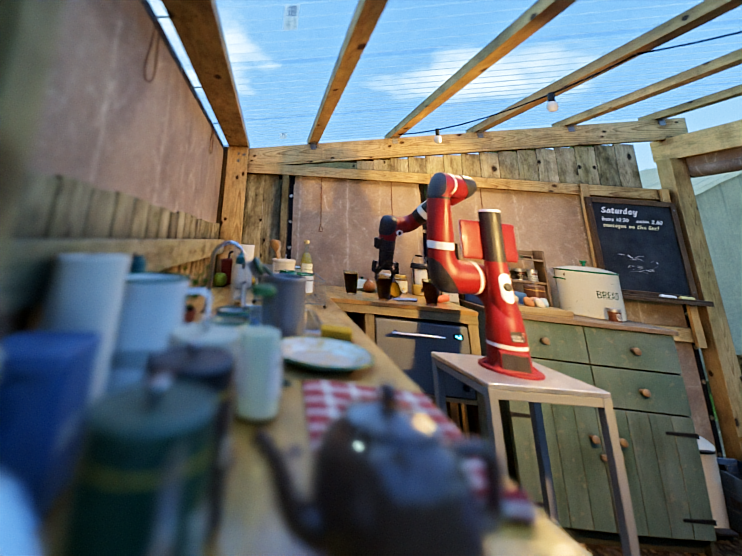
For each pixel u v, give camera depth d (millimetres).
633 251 2551
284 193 2669
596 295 2210
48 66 349
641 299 2400
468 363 1595
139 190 1109
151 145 1181
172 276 731
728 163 2472
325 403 666
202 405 319
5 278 478
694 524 1845
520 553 393
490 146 2763
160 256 1092
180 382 361
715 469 2057
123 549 259
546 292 2433
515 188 2685
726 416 2348
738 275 4594
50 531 381
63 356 406
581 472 1890
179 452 257
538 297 2265
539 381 1470
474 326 1942
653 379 1989
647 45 1619
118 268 546
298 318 1071
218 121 2161
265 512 414
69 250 611
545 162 2746
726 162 2481
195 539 285
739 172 4866
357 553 303
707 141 2537
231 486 451
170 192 1427
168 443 277
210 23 1178
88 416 297
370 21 1235
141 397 329
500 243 1660
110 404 316
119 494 266
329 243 2632
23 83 318
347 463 332
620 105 2416
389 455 328
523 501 442
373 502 310
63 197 659
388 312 1945
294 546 375
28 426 389
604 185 2705
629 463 1901
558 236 2656
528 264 2608
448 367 1595
